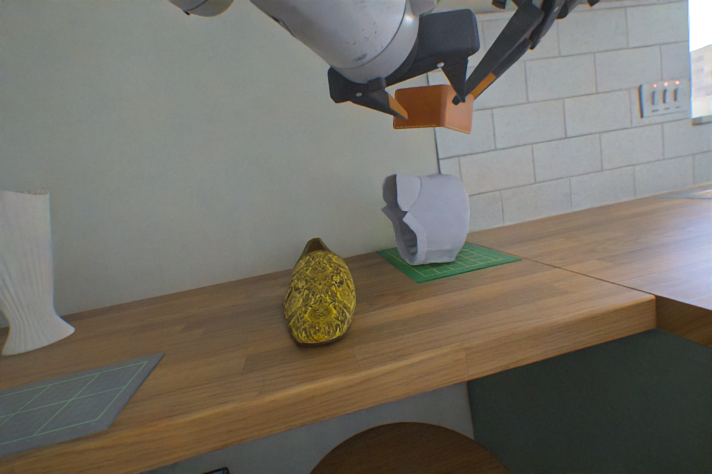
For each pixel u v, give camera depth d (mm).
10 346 490
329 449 816
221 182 703
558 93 810
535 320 329
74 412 300
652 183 888
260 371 321
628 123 854
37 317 509
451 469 457
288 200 732
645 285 365
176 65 664
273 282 650
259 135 706
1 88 617
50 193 650
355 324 392
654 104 844
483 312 366
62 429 277
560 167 833
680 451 347
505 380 668
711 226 533
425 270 551
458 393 863
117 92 651
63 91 635
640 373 374
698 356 313
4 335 600
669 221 604
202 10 215
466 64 291
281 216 733
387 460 490
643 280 378
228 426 275
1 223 465
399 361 298
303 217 742
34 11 613
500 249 609
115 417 284
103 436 263
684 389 331
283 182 726
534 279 437
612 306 332
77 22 627
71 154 649
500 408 710
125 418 282
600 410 441
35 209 500
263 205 724
